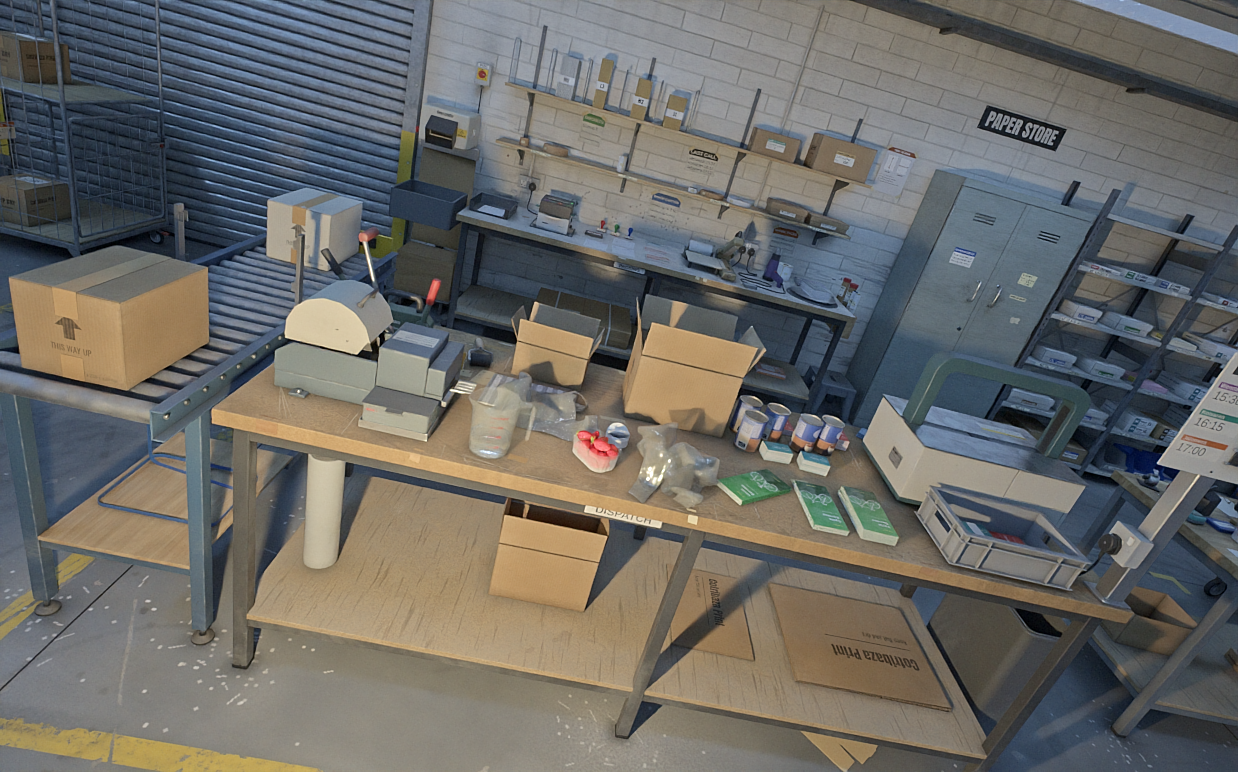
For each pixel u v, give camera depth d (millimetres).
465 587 2075
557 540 1975
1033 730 2465
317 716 1801
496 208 4268
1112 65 4195
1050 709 2594
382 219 4582
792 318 4938
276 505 2496
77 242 3725
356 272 2549
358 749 1750
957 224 4149
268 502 2499
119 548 1779
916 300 4364
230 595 2080
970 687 2272
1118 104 4292
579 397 2017
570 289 4851
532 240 3983
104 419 2685
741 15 4088
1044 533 1842
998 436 2065
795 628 2282
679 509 1602
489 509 2459
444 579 2083
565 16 4097
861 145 4409
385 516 2276
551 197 4181
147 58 4164
